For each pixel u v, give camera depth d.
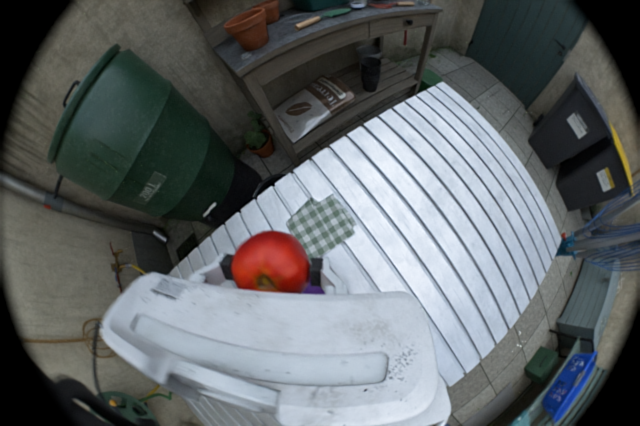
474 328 0.329
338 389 0.053
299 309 0.091
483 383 0.693
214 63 0.704
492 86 1.262
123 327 0.054
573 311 0.448
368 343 0.072
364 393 0.050
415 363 0.059
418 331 0.074
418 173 0.448
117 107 0.256
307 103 1.051
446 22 1.077
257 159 1.376
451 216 0.410
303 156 1.320
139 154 0.387
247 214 0.490
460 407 0.668
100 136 0.241
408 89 1.353
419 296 0.381
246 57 0.463
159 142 0.444
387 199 0.445
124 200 0.443
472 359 0.304
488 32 0.856
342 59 1.164
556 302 0.672
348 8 0.513
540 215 0.350
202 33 0.513
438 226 0.411
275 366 0.063
